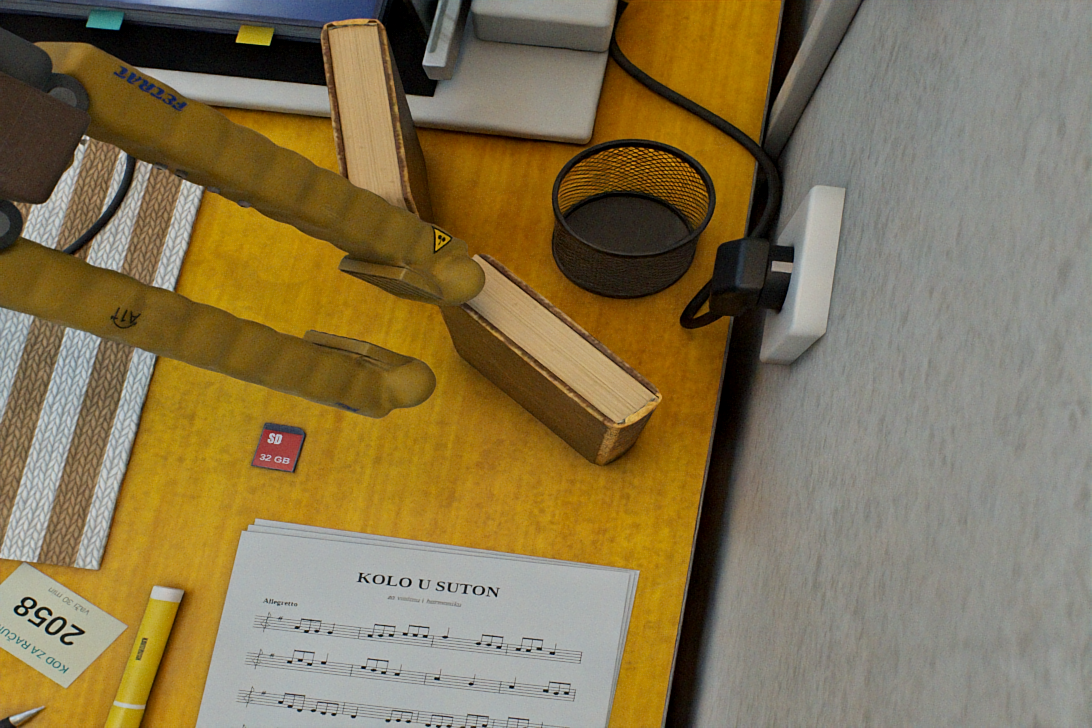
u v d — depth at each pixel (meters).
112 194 0.730
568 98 0.728
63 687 0.655
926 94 0.403
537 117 0.725
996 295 0.290
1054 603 0.221
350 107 0.558
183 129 0.360
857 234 0.476
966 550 0.276
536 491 0.683
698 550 0.801
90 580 0.671
